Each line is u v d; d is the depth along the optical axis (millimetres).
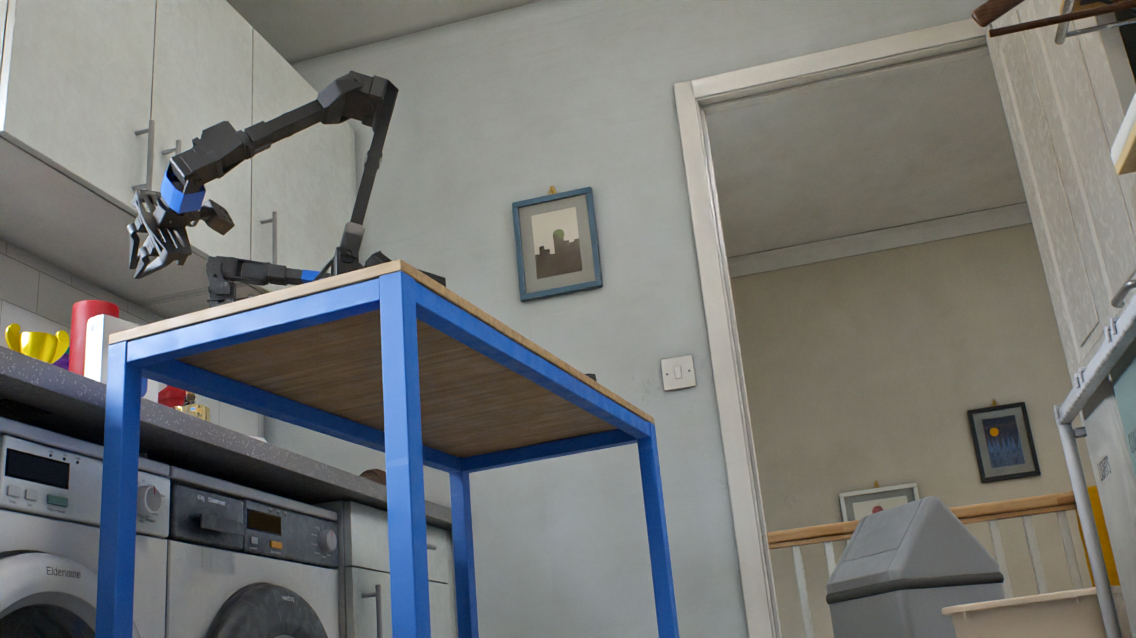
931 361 5177
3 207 2131
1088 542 1712
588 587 2779
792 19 3097
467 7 3341
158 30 2397
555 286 3040
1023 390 5026
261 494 2072
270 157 2809
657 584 2133
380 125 1758
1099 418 1616
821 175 4710
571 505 2854
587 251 3043
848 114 4214
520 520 2879
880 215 5188
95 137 2116
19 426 1491
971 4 2965
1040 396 4999
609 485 2843
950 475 5004
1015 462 4934
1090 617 1774
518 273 3071
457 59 3365
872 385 5219
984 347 5130
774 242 5385
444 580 2811
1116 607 1832
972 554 2984
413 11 3334
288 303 1401
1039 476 4900
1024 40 2530
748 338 5451
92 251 2362
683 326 2916
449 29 3407
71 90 2068
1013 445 4956
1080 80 2143
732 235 5250
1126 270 2053
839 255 5445
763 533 2739
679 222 3007
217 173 1668
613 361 2940
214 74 2603
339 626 2291
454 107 3316
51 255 2361
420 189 3263
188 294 2645
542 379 1749
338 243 3124
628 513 2808
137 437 1470
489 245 3145
